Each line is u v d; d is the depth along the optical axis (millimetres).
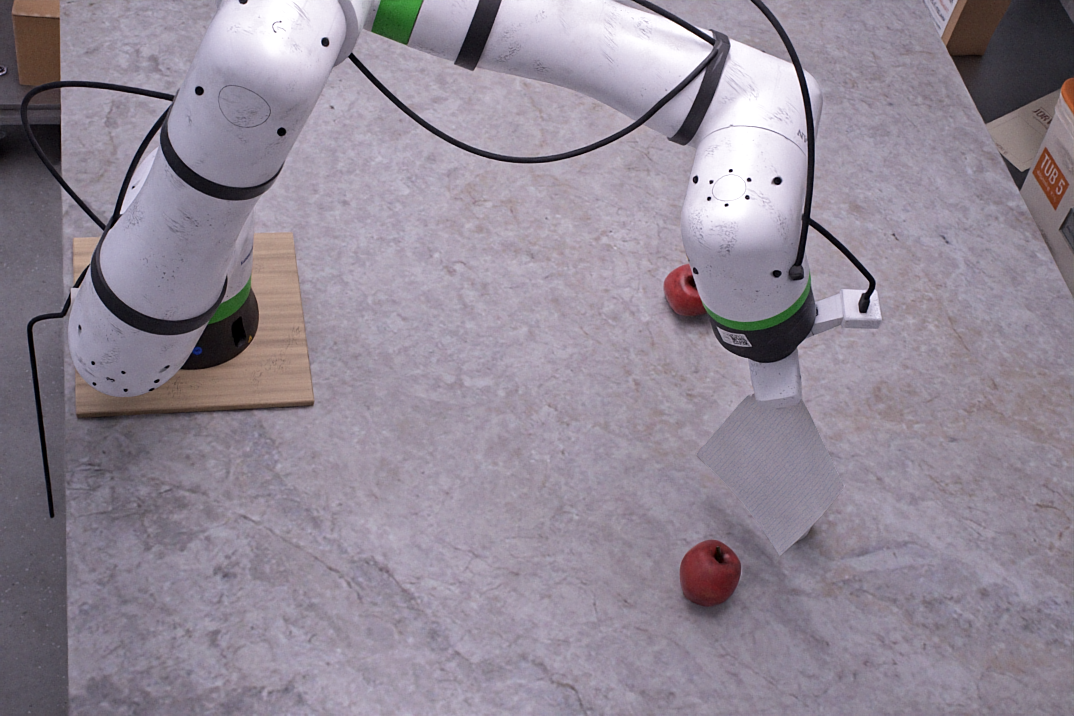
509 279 1997
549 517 1783
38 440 2650
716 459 1800
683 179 2165
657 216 2112
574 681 1660
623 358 1947
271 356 1845
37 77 2947
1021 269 2166
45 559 2515
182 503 1715
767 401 1536
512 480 1806
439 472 1796
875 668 1731
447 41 1409
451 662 1650
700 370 1956
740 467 1778
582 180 2131
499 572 1727
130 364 1540
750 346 1482
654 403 1911
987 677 1748
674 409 1911
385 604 1679
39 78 2949
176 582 1654
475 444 1829
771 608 1757
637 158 2176
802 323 1479
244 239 1704
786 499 1743
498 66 1433
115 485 1715
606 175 2145
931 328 2067
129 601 1632
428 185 2077
